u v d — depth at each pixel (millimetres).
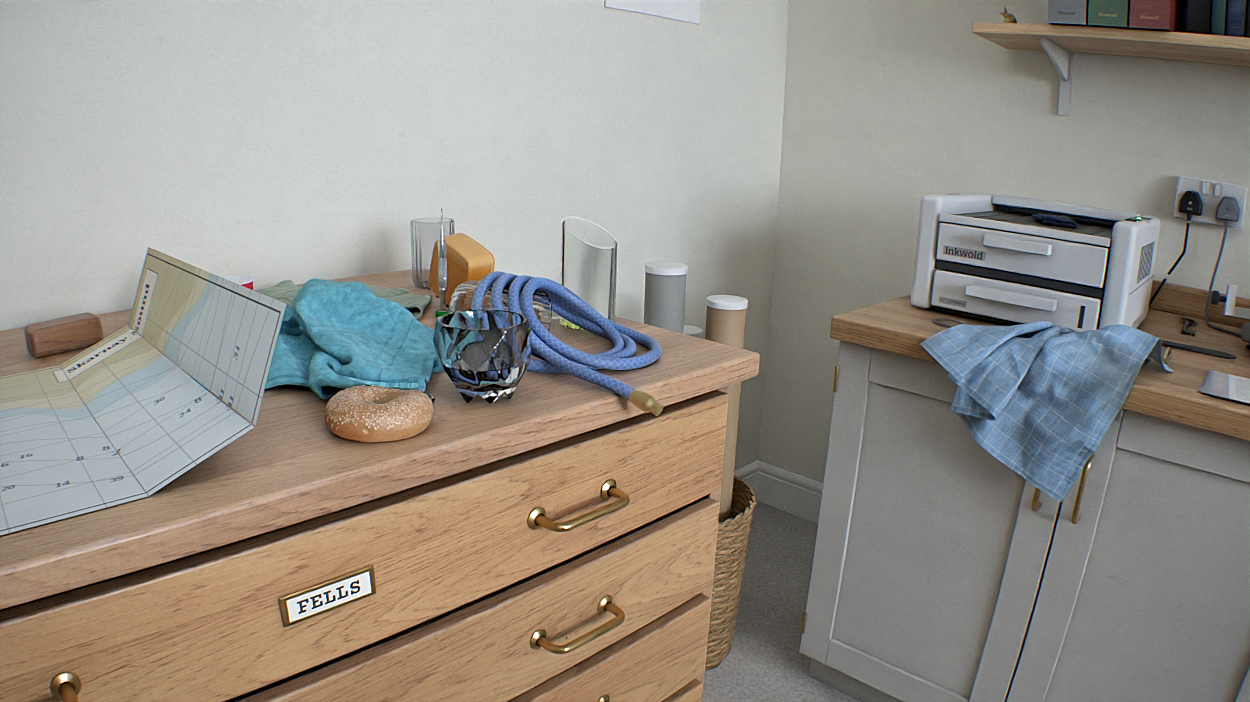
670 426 820
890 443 1276
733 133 1923
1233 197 1305
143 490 492
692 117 1804
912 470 1254
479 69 1373
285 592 539
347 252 1271
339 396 621
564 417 690
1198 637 945
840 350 1307
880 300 1958
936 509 1233
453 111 1355
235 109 1081
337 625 576
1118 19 1218
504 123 1439
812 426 2167
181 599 480
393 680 626
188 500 487
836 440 1342
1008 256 1207
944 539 1230
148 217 1023
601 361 787
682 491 860
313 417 648
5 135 849
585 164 1603
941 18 1702
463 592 663
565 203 1588
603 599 799
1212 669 931
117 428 584
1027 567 1126
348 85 1203
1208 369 1034
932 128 1777
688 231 1878
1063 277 1150
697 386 818
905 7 1758
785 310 2166
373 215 1291
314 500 530
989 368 1086
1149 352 975
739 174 1974
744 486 1597
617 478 777
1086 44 1361
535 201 1532
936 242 1298
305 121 1166
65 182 925
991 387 1076
